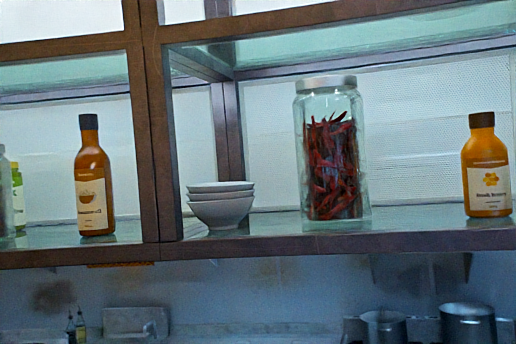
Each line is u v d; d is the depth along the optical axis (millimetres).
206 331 3512
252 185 968
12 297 3870
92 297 3737
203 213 945
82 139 1042
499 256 3149
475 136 875
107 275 3709
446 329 2932
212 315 3548
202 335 3504
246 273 3489
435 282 3229
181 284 3592
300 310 3416
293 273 3419
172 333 3565
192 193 957
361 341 3255
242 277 3496
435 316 3221
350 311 3346
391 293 3287
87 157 1024
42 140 1392
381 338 2958
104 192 1033
